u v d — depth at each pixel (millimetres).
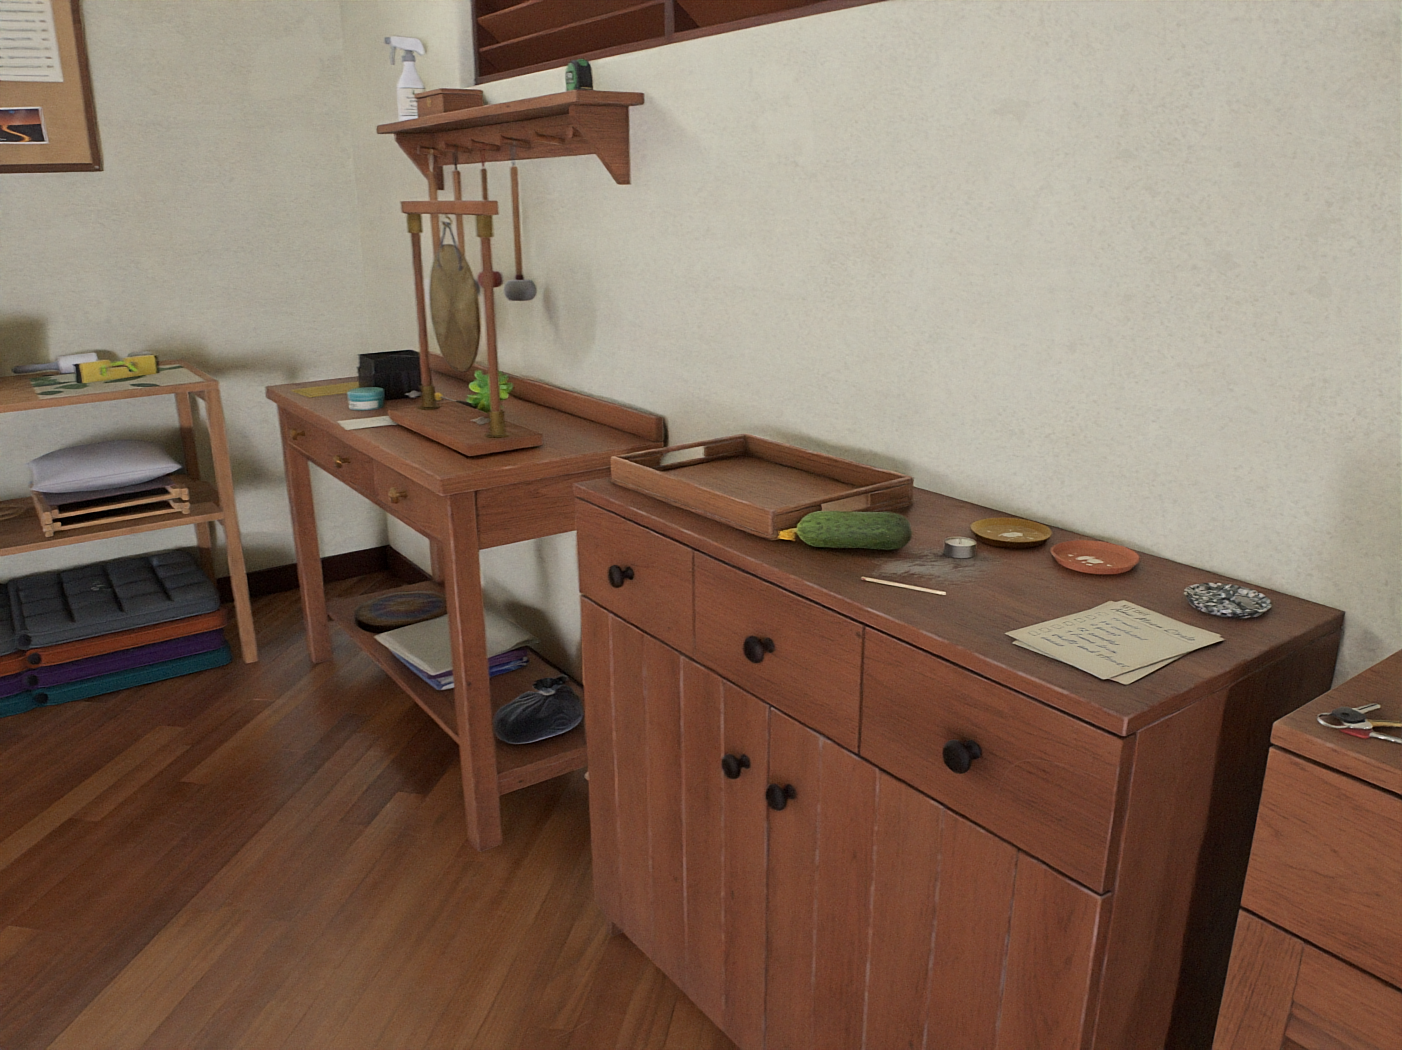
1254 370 1179
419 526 2124
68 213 3013
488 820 2177
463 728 2116
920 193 1529
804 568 1287
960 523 1455
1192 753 1003
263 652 3155
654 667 1572
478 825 2165
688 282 2037
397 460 2086
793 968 1415
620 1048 1672
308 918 1980
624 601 1610
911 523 1457
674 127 1982
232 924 1961
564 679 2565
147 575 3131
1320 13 1048
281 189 3337
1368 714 889
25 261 2980
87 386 2792
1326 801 852
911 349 1600
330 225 3451
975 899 1107
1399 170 1018
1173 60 1185
